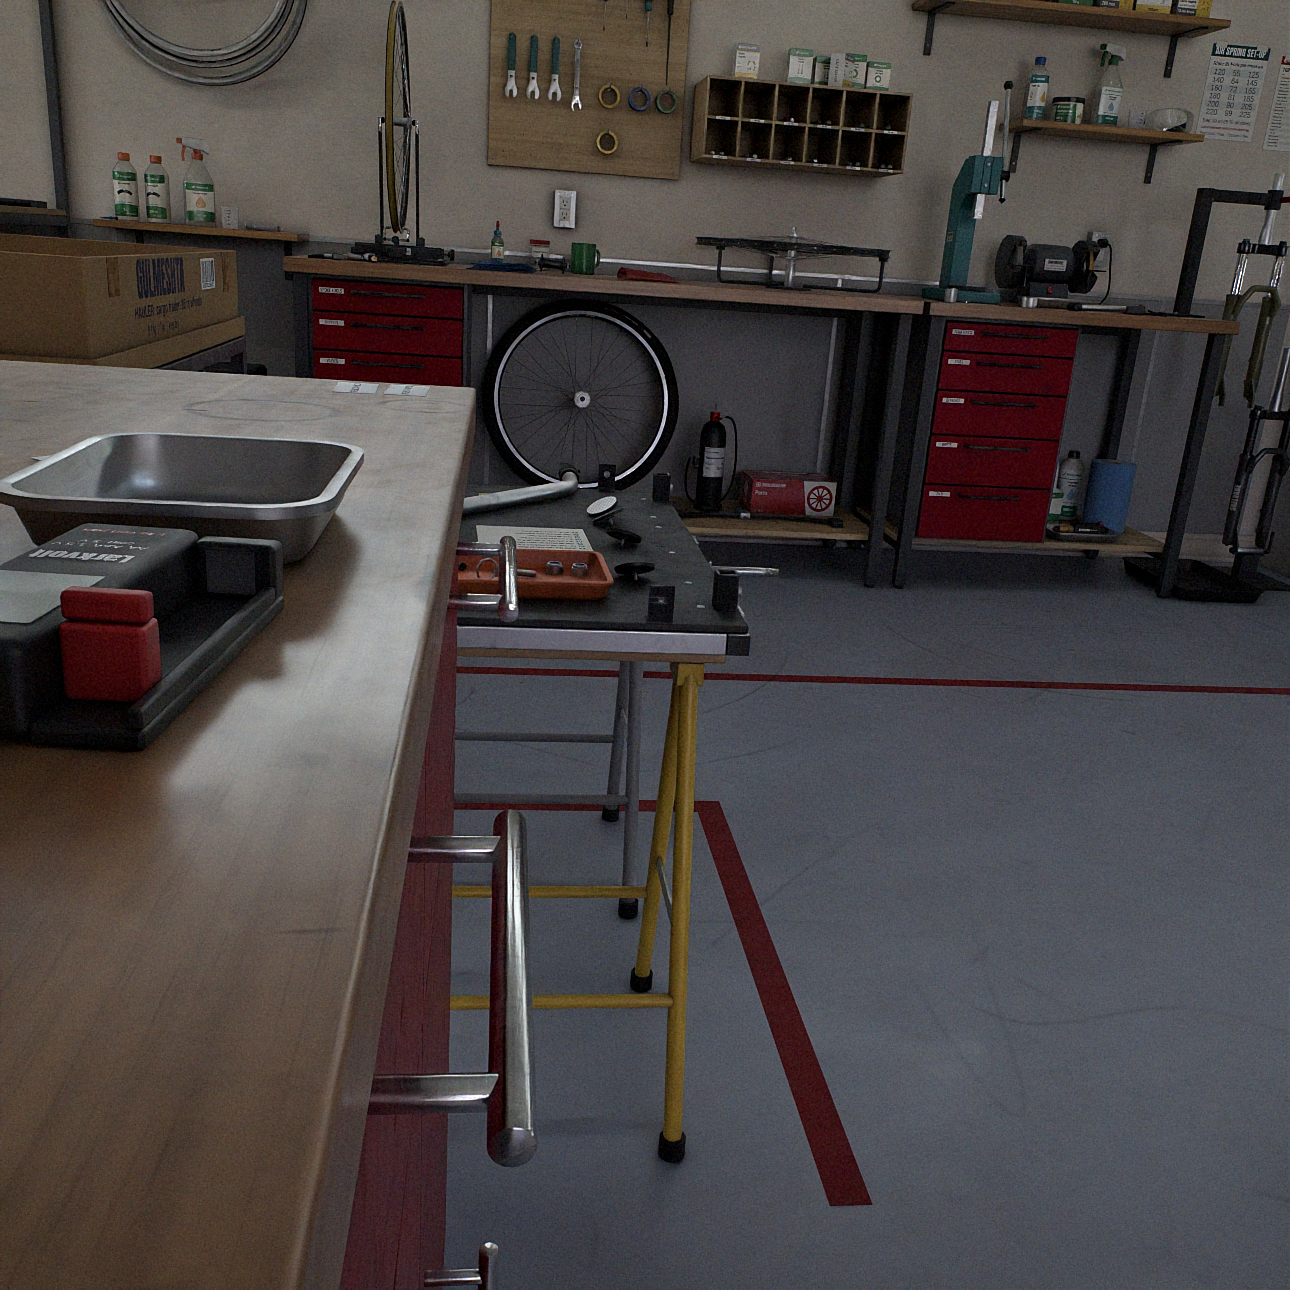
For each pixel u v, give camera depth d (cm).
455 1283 72.9
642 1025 166.5
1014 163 421.0
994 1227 135.9
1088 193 427.9
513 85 390.6
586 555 147.6
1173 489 467.5
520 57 391.6
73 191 390.6
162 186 381.5
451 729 92.7
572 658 136.9
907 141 415.2
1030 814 240.7
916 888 208.7
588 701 283.2
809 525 407.1
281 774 26.0
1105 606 399.3
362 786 25.7
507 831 42.4
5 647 25.8
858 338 427.9
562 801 190.5
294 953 19.7
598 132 401.4
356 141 395.3
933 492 392.8
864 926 195.5
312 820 24.1
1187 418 458.9
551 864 207.8
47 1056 16.9
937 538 399.8
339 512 50.3
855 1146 146.7
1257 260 442.7
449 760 90.2
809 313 423.6
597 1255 128.2
